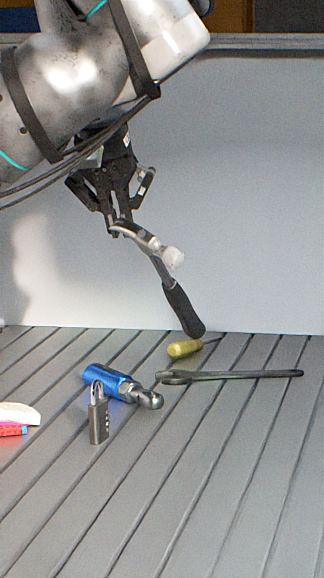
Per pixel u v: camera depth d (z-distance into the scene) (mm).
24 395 2053
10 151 1238
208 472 1696
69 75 1198
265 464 1725
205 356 2311
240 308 2480
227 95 2318
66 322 2541
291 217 2394
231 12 3175
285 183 2370
